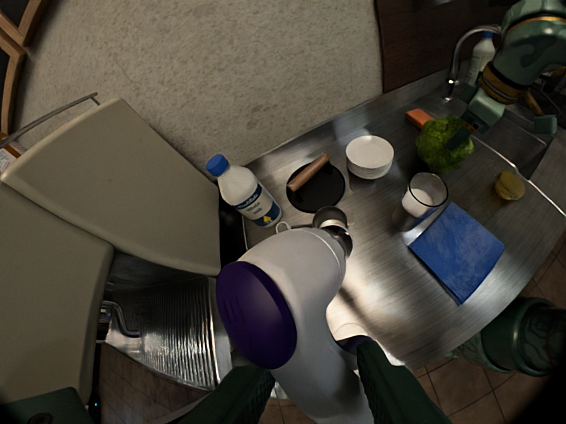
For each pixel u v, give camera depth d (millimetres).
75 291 66
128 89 253
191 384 122
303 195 402
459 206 185
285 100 377
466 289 103
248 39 253
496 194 133
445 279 136
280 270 51
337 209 261
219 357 157
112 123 188
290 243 70
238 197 282
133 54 205
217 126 391
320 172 420
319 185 396
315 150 494
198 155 441
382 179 324
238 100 353
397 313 158
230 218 488
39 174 68
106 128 174
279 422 317
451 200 202
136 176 210
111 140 180
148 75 250
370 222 285
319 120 441
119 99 215
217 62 276
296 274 51
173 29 200
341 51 294
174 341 188
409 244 212
